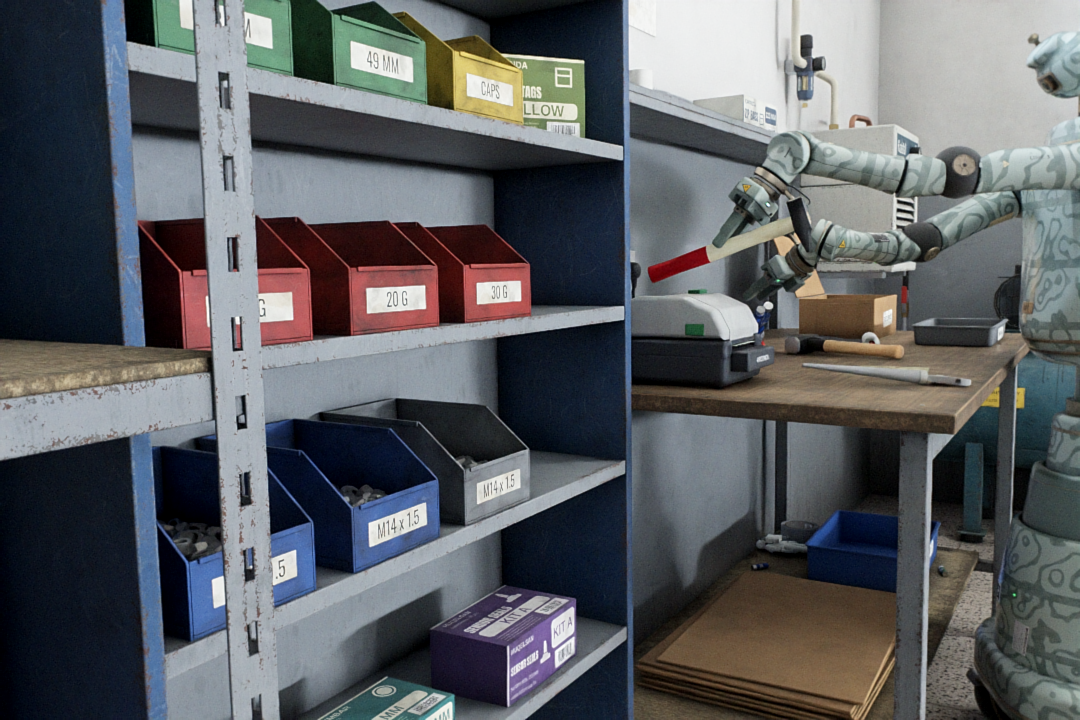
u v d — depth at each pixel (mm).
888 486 4248
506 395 1610
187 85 789
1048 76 1820
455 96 1087
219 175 566
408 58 1011
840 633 1959
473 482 1149
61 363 549
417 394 1431
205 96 555
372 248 1116
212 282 565
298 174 1205
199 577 806
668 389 1589
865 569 2367
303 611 906
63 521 797
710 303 1613
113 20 709
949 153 1629
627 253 1469
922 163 1630
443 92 1092
